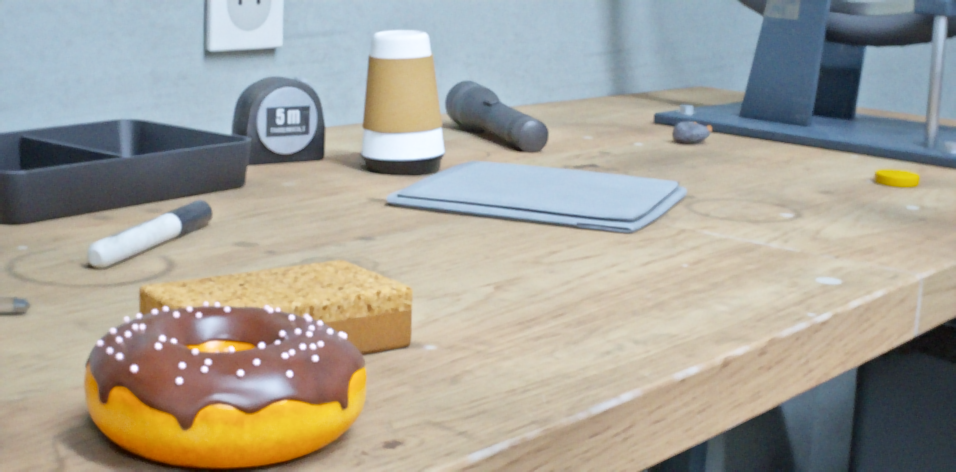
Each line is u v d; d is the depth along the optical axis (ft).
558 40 5.231
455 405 1.880
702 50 6.020
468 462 1.696
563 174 3.466
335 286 2.092
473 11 4.838
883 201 3.500
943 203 3.509
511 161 3.859
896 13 4.448
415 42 3.523
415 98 3.530
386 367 2.029
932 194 3.633
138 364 1.592
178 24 3.889
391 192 3.347
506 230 2.981
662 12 5.736
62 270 2.489
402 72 3.514
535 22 5.109
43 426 1.721
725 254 2.838
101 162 2.952
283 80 3.638
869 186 3.711
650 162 3.942
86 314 2.221
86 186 2.936
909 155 4.148
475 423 1.814
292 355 1.630
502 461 1.747
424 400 1.894
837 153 4.273
